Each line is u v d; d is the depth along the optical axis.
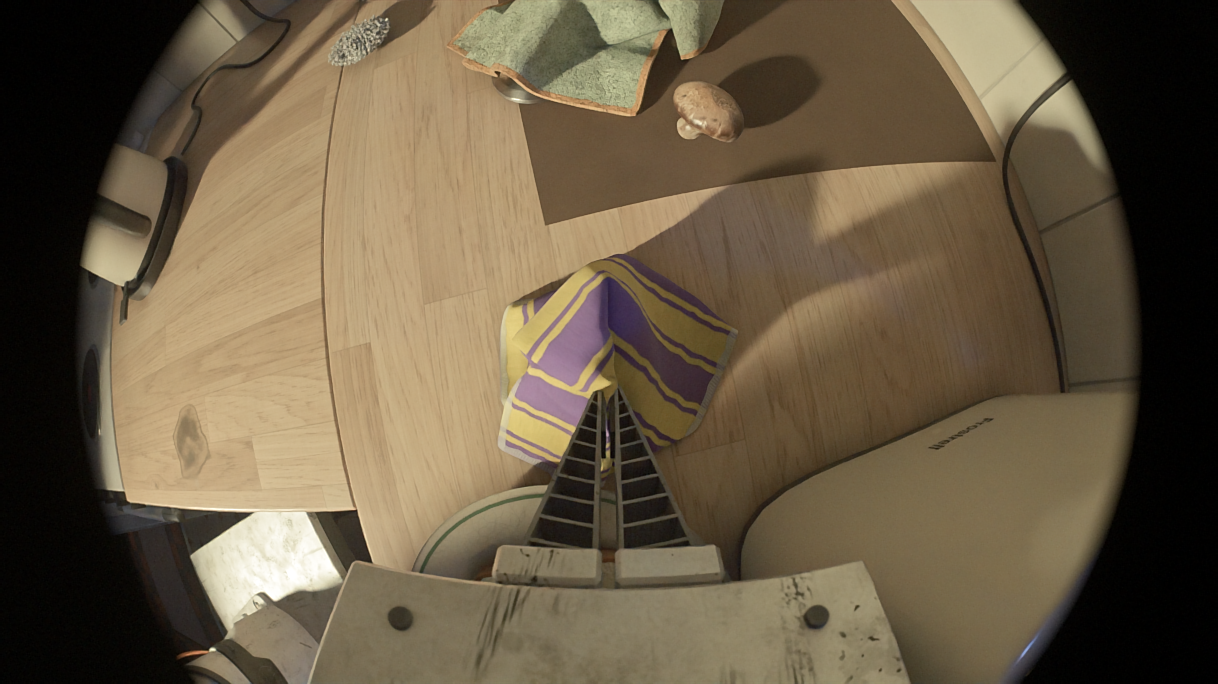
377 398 0.239
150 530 1.103
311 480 0.235
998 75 0.210
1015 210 0.236
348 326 0.245
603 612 0.082
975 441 0.153
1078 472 0.070
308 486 0.234
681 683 0.065
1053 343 0.228
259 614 0.317
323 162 0.261
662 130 0.253
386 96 0.265
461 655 0.070
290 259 0.253
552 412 0.211
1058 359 0.222
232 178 0.266
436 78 0.265
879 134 0.251
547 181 0.251
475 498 0.232
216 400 0.243
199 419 0.242
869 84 0.257
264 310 0.249
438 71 0.266
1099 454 0.067
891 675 0.056
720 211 0.246
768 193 0.247
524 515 0.213
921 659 0.063
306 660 0.312
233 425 0.240
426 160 0.256
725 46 0.261
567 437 0.213
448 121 0.259
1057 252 0.217
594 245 0.246
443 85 0.264
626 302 0.197
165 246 0.253
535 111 0.257
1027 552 0.061
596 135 0.254
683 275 0.242
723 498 0.228
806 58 0.260
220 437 0.240
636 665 0.070
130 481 0.237
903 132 0.251
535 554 0.104
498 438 0.232
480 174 0.253
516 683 0.065
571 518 0.133
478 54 0.242
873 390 0.232
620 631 0.078
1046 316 0.231
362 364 0.242
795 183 0.247
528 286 0.244
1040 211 0.228
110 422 0.244
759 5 0.267
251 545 0.362
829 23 0.265
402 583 0.084
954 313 0.235
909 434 0.213
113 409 0.251
